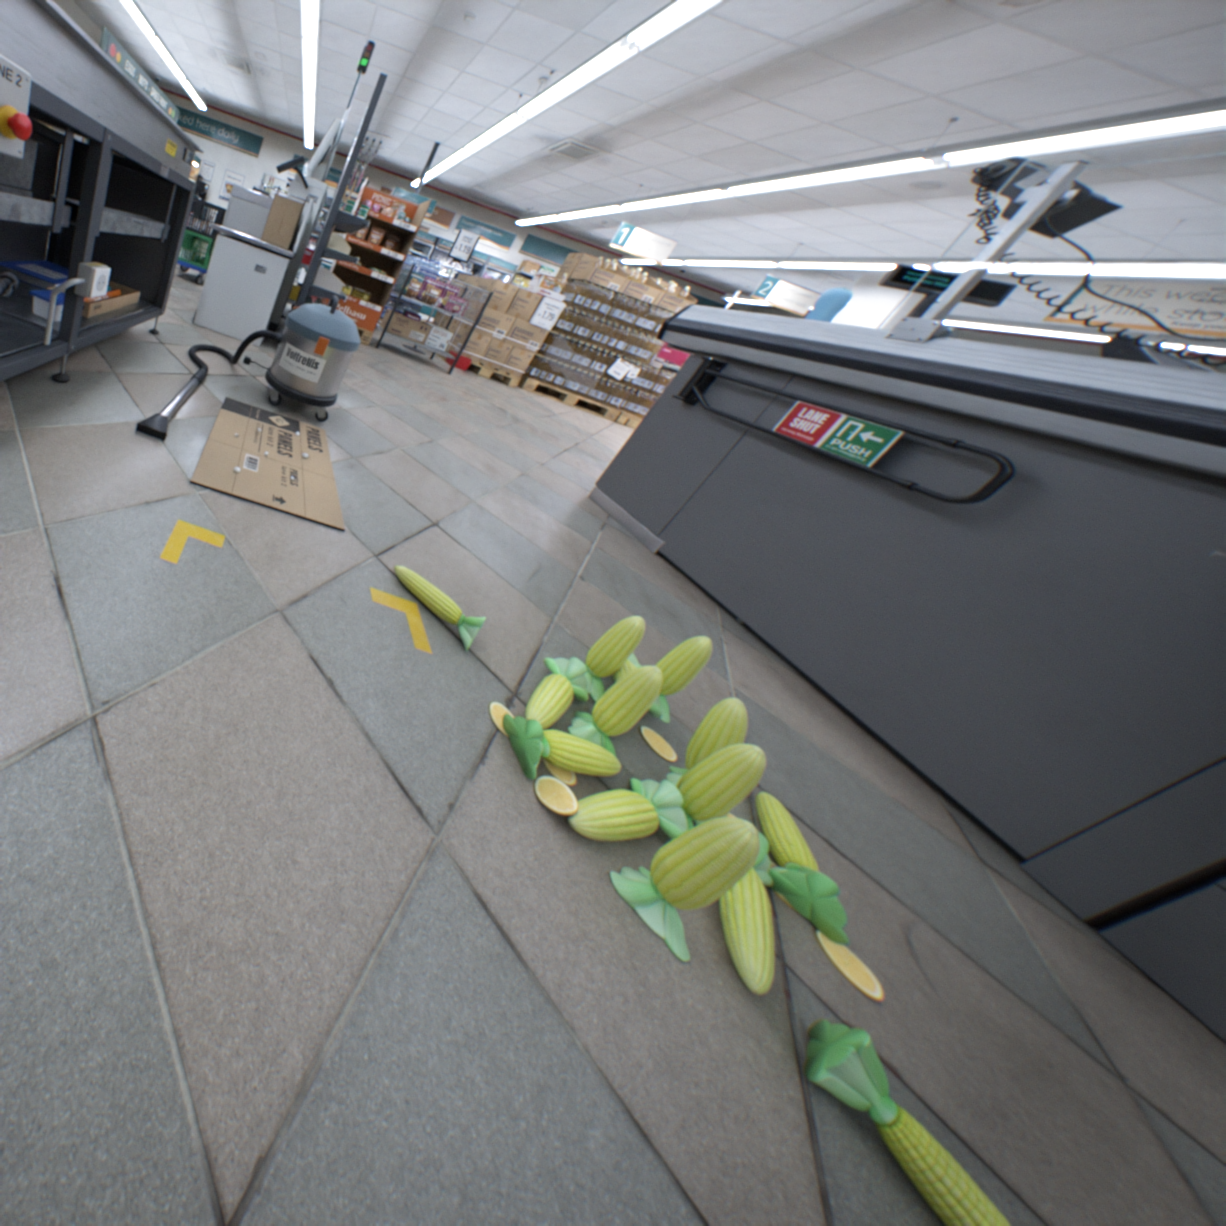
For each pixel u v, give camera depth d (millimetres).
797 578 1103
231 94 8081
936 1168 347
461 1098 325
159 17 5840
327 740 535
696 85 3468
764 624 1134
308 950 368
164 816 417
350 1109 305
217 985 335
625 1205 306
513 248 9591
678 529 1424
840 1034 405
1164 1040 537
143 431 1075
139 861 383
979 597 840
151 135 1249
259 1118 290
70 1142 263
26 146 927
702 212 5807
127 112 1075
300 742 522
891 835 692
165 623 609
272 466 1126
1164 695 658
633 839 548
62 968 319
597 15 3128
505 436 2324
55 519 719
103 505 789
